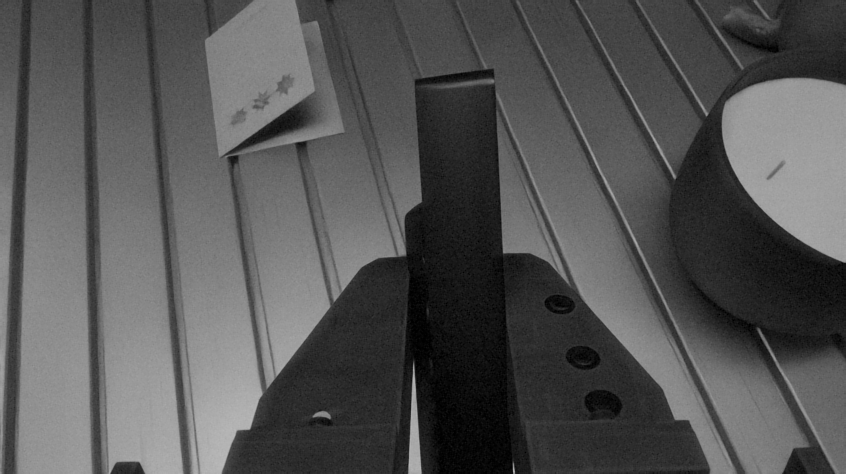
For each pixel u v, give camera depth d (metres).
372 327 0.166
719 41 0.598
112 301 0.462
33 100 0.552
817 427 0.422
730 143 0.378
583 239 0.489
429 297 0.171
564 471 0.119
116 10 0.606
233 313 0.458
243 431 0.131
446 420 0.176
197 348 0.446
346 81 0.564
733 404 0.429
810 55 0.386
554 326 0.164
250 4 0.564
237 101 0.532
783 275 0.336
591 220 0.498
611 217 0.513
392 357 0.156
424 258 0.174
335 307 0.174
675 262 0.480
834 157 0.374
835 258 0.342
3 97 0.554
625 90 0.564
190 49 0.582
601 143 0.534
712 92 0.561
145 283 0.469
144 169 0.518
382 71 0.570
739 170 0.369
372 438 0.128
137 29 0.594
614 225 0.496
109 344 0.446
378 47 0.584
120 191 0.508
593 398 0.142
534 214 0.500
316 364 0.156
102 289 0.467
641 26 0.600
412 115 0.546
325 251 0.496
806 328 0.372
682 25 0.601
